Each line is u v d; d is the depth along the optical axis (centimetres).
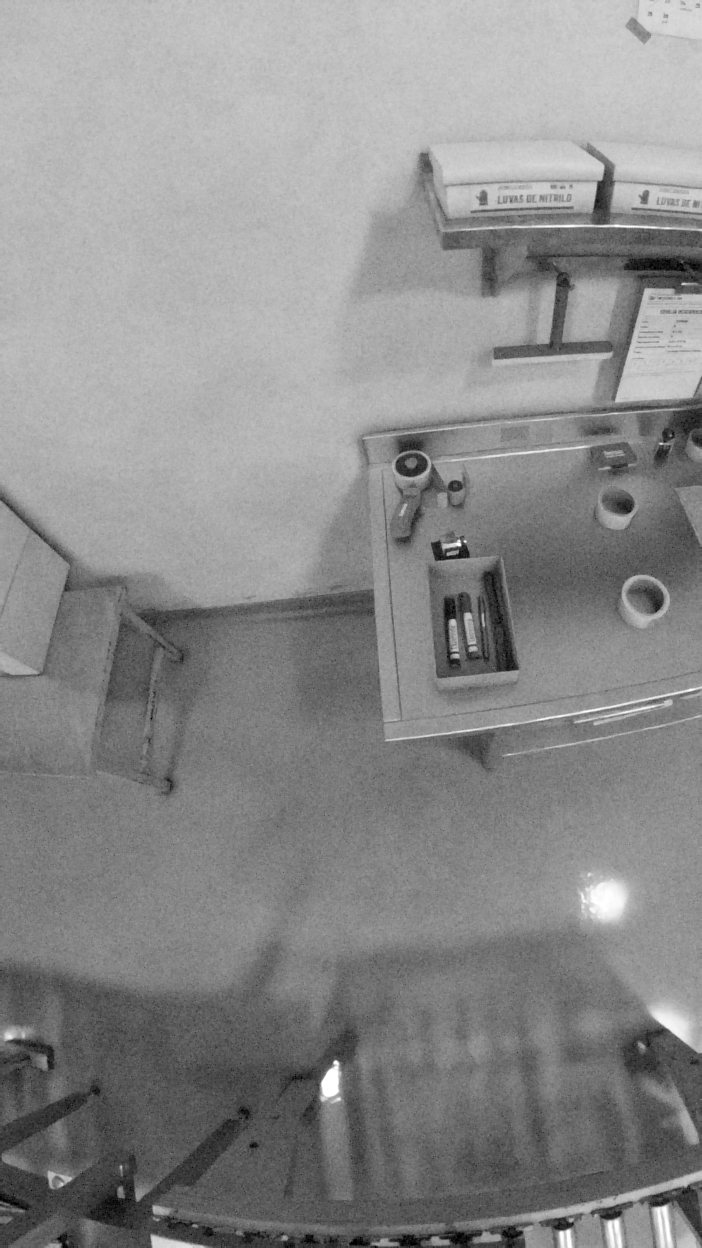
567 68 58.5
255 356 96.5
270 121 60.9
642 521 110.6
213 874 134.1
